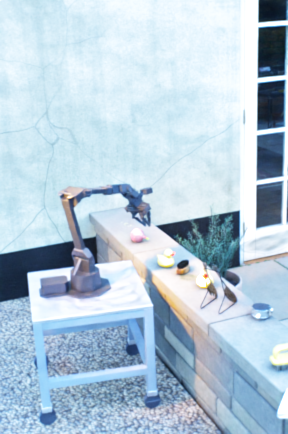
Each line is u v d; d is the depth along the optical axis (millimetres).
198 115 3958
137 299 2690
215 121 4013
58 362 3185
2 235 3722
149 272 3065
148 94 3800
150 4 3648
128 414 2772
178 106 3892
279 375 2185
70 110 3656
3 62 3446
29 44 3469
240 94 4061
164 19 3704
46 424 2724
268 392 2179
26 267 3831
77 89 3636
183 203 4098
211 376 2667
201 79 3896
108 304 2659
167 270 3033
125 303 2661
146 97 3801
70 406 2844
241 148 4177
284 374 2189
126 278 2888
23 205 3716
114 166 3852
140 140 3865
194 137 3992
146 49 3716
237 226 4298
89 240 3931
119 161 3855
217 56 3891
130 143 3847
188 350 2855
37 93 3560
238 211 4266
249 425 2419
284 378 2167
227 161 4127
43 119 3614
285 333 2442
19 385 3014
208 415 2763
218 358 2580
